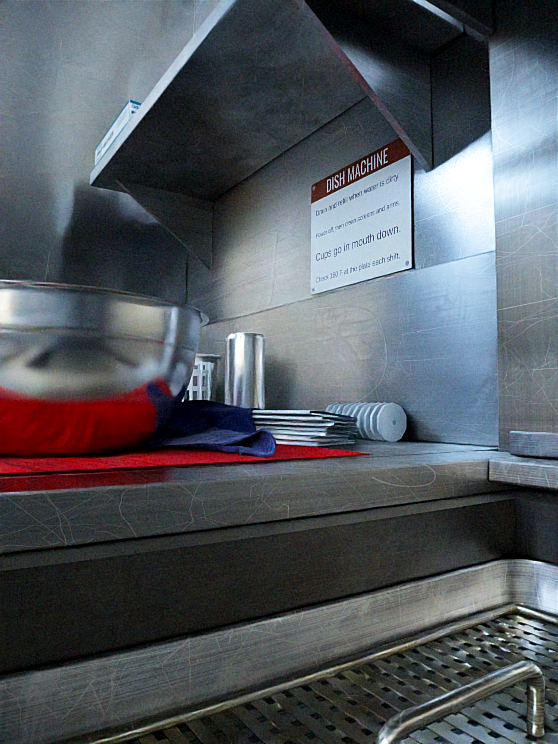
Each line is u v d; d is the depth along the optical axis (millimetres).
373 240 841
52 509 275
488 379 604
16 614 238
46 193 1263
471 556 409
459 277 643
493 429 596
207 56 769
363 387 777
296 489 358
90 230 1317
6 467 355
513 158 537
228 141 1027
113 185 1238
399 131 724
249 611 303
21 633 239
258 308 1130
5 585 237
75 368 377
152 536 304
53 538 275
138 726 246
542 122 511
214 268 1312
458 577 391
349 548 344
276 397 966
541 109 512
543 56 512
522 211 527
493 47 560
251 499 339
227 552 297
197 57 771
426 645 370
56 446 402
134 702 259
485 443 604
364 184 863
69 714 242
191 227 1298
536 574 415
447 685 296
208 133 996
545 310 503
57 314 367
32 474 333
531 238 518
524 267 523
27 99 1247
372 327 766
